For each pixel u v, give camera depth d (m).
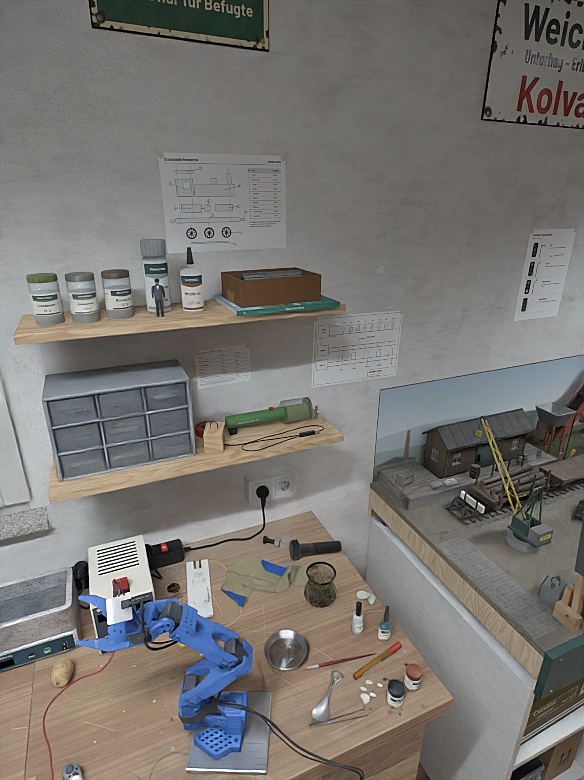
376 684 0.983
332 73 1.083
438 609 1.334
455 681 1.310
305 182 1.148
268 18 0.988
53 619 1.006
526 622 1.067
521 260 1.513
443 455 1.523
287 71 1.044
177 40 0.944
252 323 1.223
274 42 1.014
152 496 1.286
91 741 0.879
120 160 0.978
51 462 1.144
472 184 1.339
